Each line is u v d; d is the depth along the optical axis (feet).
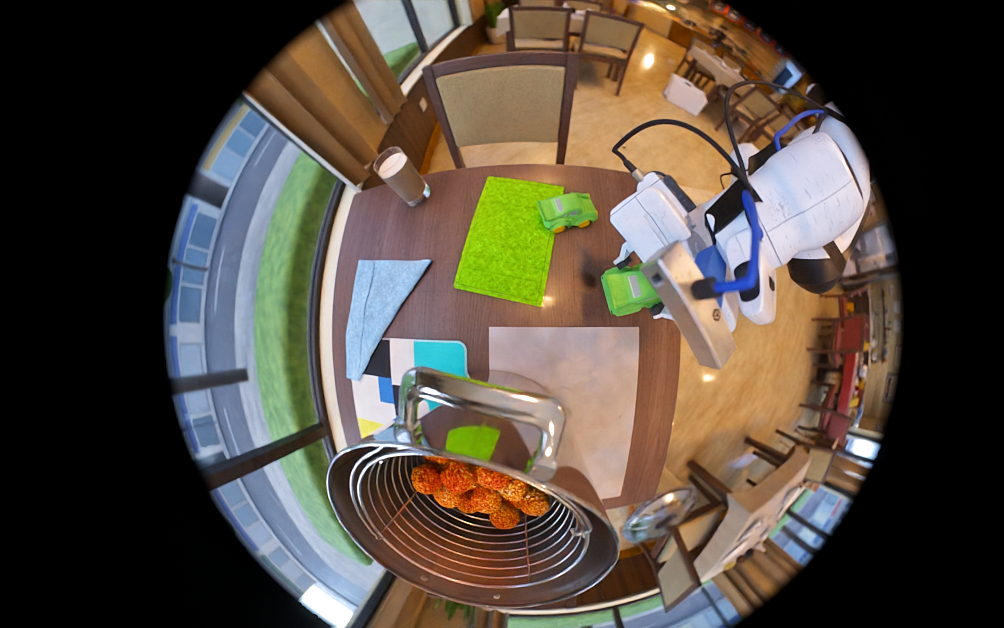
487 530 0.893
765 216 0.299
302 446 1.323
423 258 1.402
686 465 3.675
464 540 0.768
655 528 2.008
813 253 0.295
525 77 1.218
